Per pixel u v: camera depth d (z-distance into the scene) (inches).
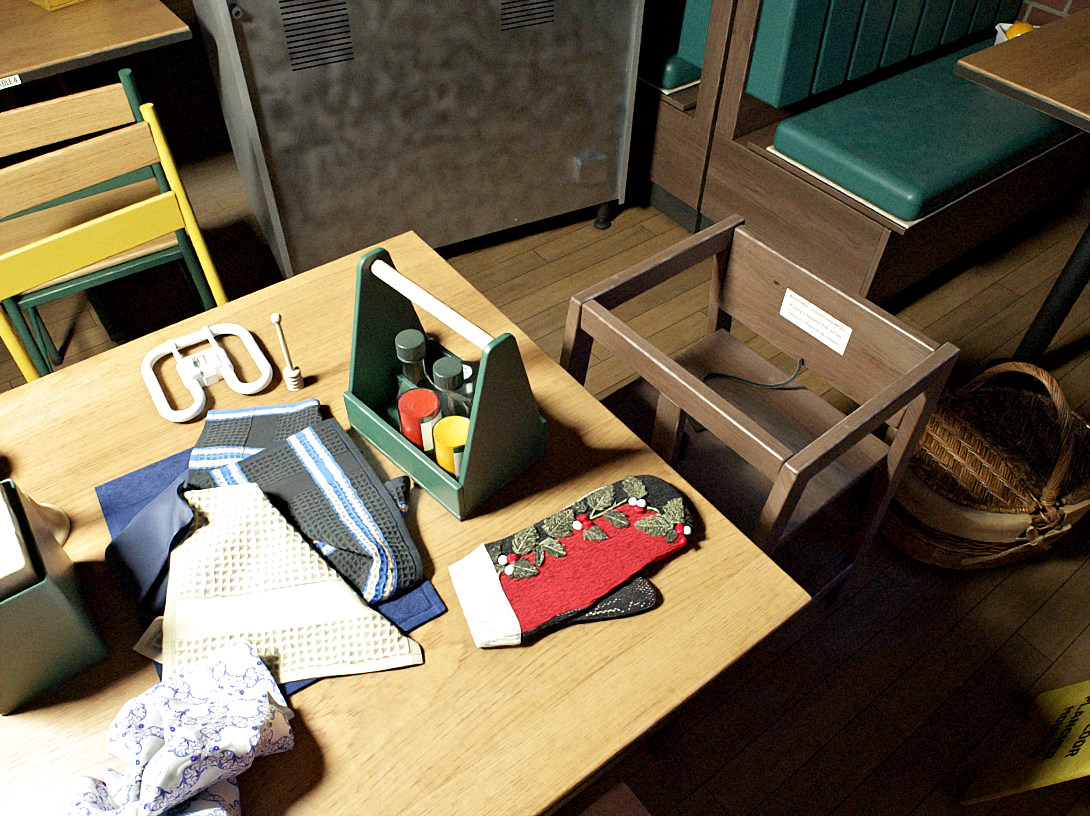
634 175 102.27
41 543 26.75
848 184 76.11
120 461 35.13
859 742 56.42
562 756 26.74
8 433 36.16
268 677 27.84
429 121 78.07
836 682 59.47
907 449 47.68
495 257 94.52
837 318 46.52
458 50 74.52
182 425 36.60
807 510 45.85
